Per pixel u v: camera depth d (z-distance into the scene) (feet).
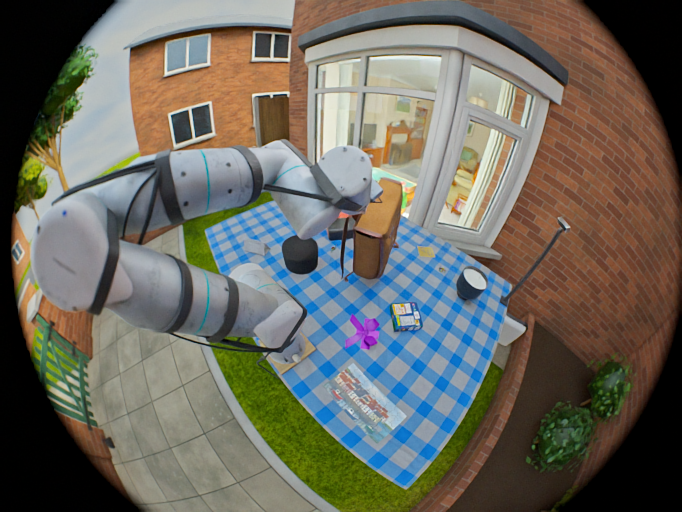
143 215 0.440
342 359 2.161
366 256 2.424
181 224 8.079
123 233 0.394
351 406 1.696
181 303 0.517
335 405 1.700
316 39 3.643
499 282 3.256
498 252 5.026
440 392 1.795
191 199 0.617
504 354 4.174
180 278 0.560
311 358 2.135
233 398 3.128
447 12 1.370
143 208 0.429
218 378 3.412
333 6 3.894
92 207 0.199
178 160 0.531
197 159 0.605
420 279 3.263
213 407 2.753
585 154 1.786
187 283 0.570
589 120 1.246
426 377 1.973
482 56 1.912
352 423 1.538
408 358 2.190
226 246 3.521
